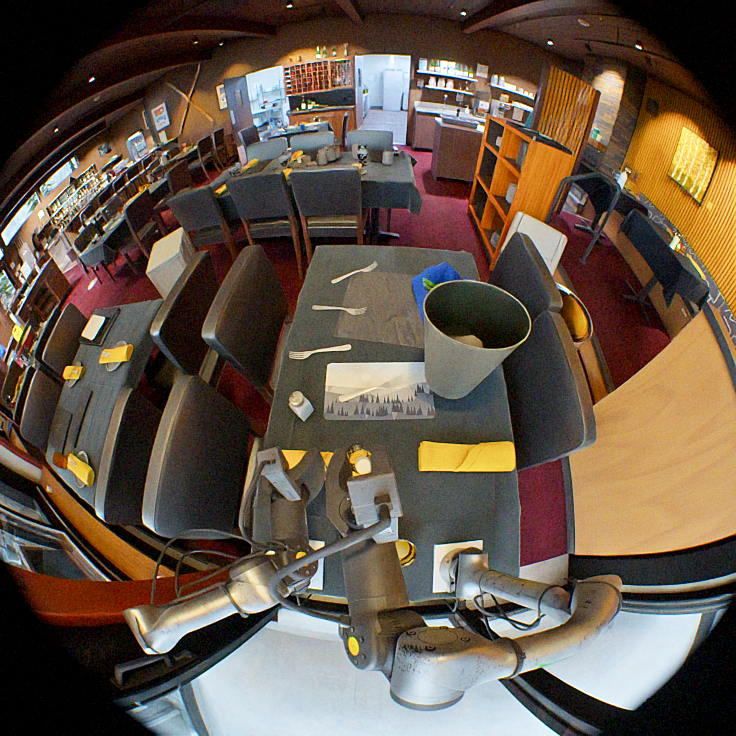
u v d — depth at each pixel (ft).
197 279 2.910
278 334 3.613
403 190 5.367
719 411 1.029
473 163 9.590
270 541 1.062
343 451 1.132
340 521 0.837
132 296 7.030
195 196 4.558
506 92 9.741
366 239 7.569
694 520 0.992
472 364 1.902
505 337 2.169
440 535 1.932
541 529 3.821
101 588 0.637
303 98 10.756
